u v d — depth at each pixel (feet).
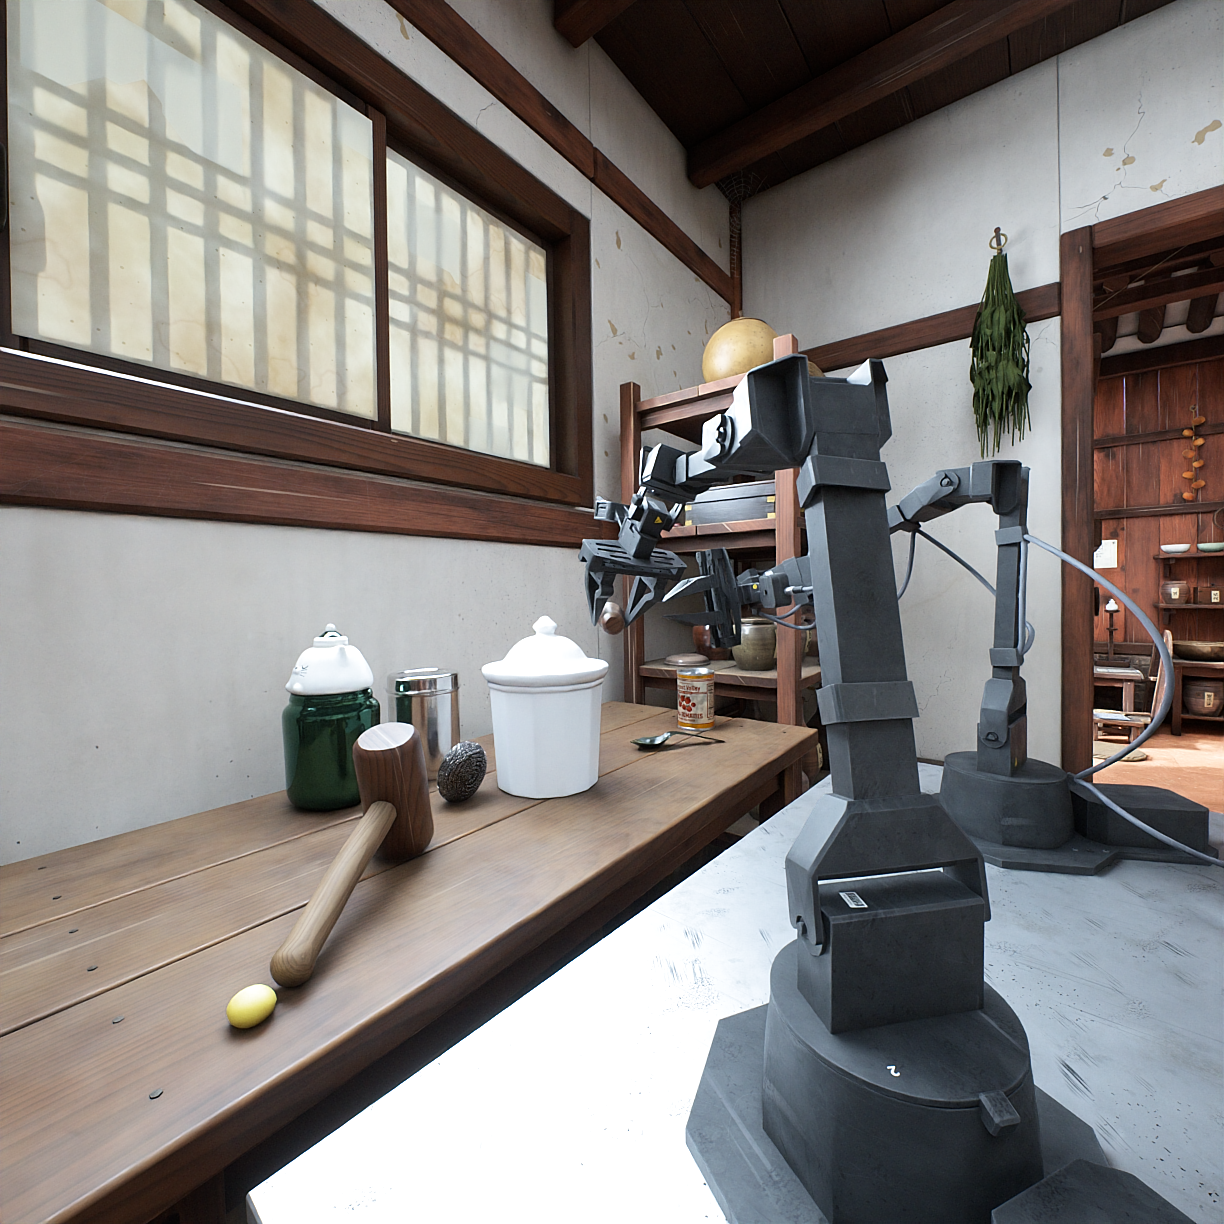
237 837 2.043
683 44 4.724
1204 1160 0.933
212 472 2.472
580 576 4.531
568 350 4.537
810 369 4.861
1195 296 11.402
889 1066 0.836
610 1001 1.344
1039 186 4.958
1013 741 2.116
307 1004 1.201
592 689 2.464
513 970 1.653
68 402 2.098
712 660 4.866
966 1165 0.765
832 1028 0.900
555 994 1.371
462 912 1.545
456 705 2.740
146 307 2.409
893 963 0.916
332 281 3.051
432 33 3.379
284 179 2.852
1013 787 2.043
